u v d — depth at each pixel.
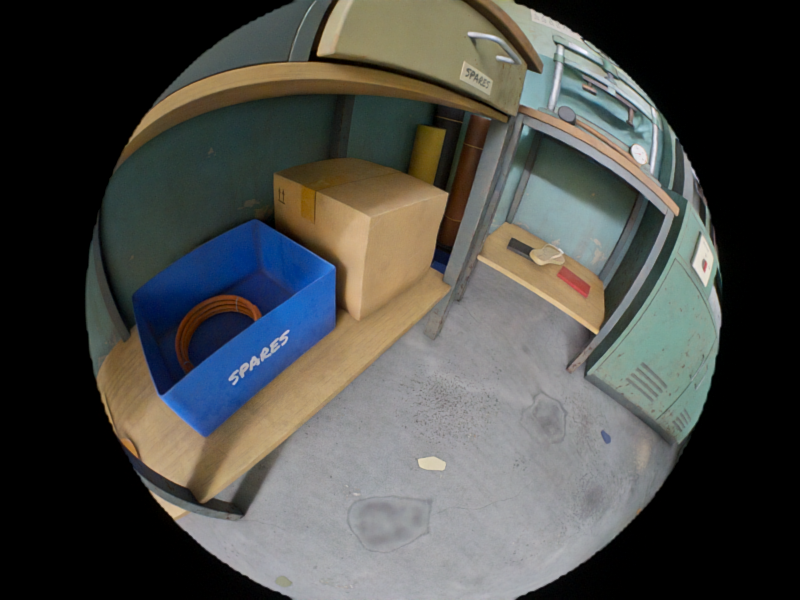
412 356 0.783
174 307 0.403
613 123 0.578
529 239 1.057
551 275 0.866
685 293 0.383
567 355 0.887
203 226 0.509
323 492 0.450
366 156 0.872
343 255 0.478
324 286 0.424
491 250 0.897
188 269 0.408
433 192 0.531
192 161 0.377
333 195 0.436
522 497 0.482
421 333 0.856
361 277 0.476
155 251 0.399
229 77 0.067
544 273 0.863
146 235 0.352
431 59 0.150
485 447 0.596
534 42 0.527
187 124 0.293
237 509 0.329
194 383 0.247
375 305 0.570
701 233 0.238
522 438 0.621
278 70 0.089
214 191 0.486
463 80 0.199
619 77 0.251
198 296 0.460
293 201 0.504
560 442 0.611
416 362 0.770
